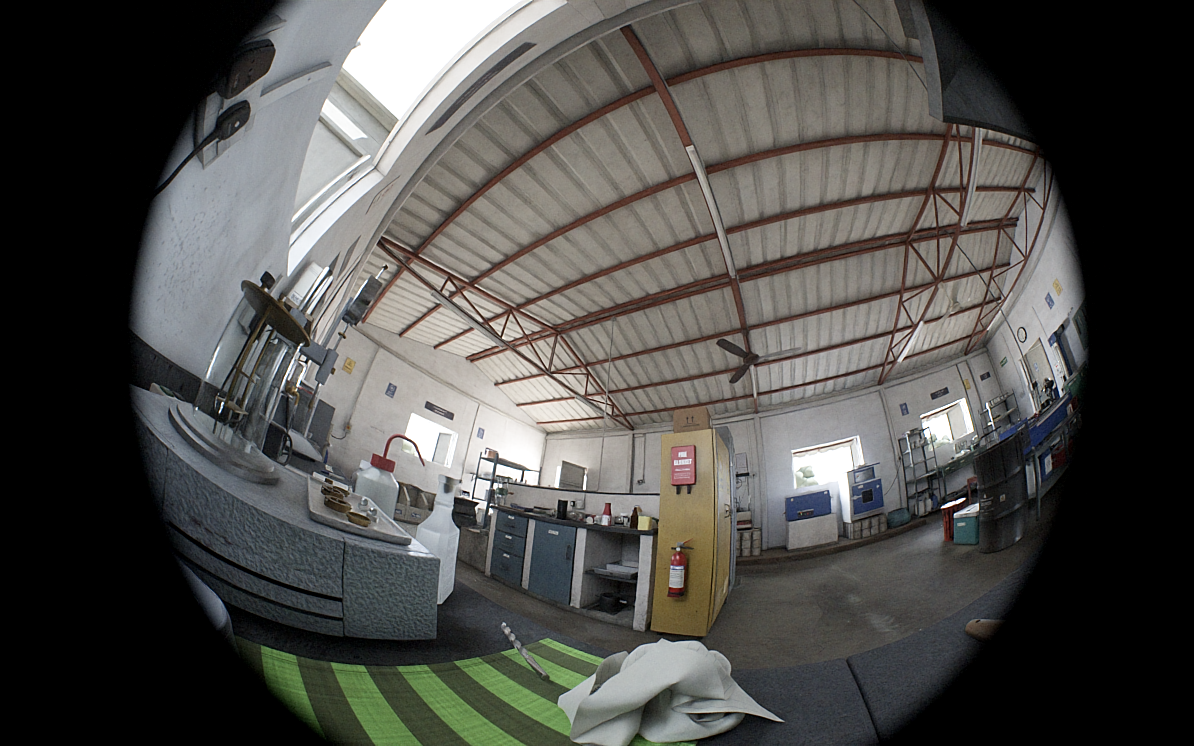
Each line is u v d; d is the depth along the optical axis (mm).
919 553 1016
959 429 2450
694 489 1751
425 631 103
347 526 110
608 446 6796
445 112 836
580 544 1956
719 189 2150
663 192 2228
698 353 4640
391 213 1784
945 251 1879
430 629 107
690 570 1436
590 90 1313
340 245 1063
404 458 4154
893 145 1110
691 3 592
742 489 4689
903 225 1985
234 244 147
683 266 3315
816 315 3542
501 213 2342
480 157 1740
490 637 150
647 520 1852
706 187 1606
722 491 1853
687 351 4661
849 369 4072
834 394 4508
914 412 3205
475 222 2396
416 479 4238
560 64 1112
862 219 2137
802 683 56
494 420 6433
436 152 1389
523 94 1277
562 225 2591
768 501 4284
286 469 147
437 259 2859
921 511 2062
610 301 4095
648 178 2088
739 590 2053
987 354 2071
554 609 1644
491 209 2274
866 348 3635
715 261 3204
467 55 530
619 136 1707
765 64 965
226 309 193
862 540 2320
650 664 85
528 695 76
